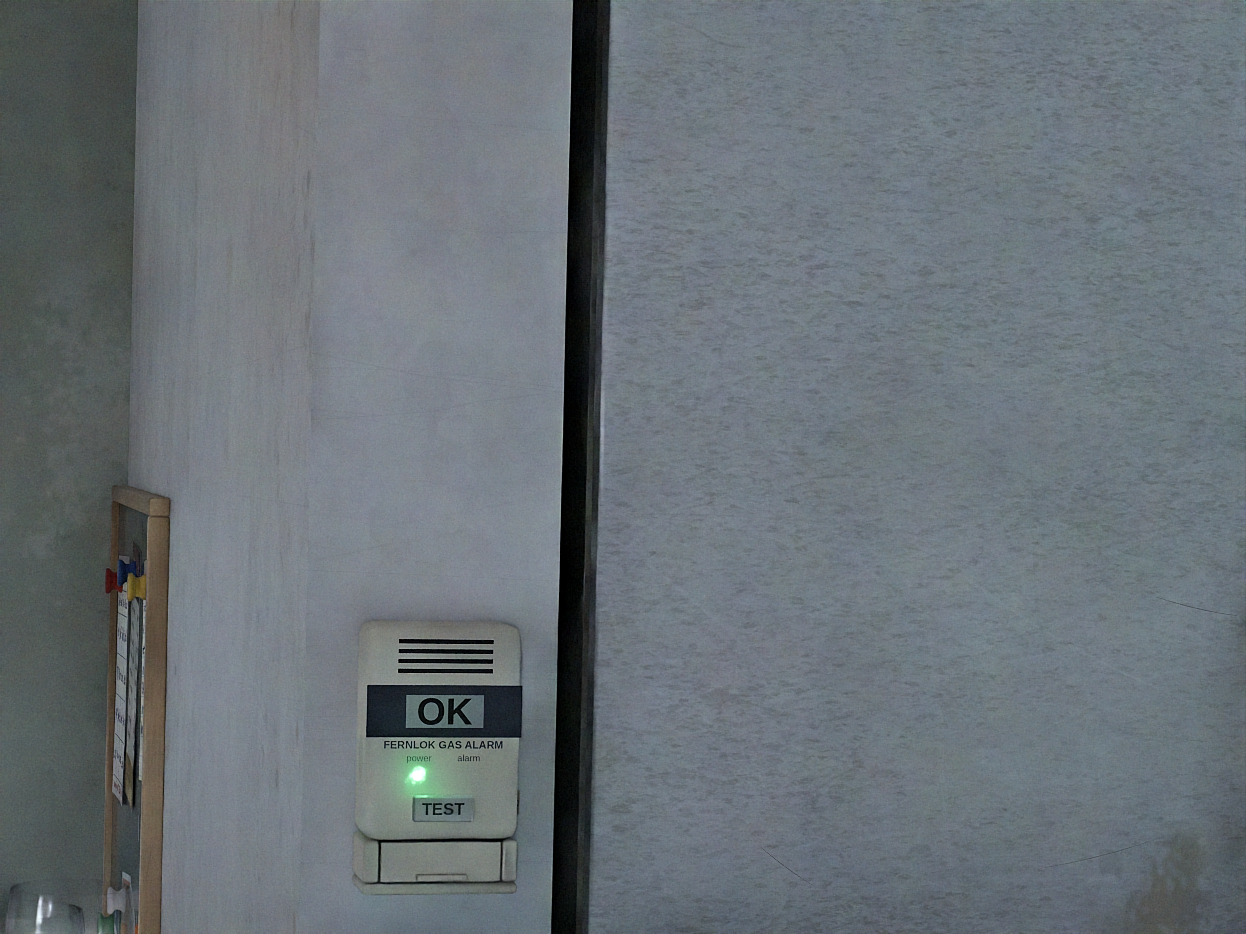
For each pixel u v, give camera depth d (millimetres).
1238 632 1536
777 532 1482
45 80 2740
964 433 1503
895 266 1494
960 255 1501
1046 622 1514
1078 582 1517
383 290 1421
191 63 2146
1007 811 1511
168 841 2201
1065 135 1512
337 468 1417
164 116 2399
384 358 1422
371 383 1420
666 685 1471
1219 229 1531
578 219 1514
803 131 1483
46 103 2740
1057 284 1513
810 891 1489
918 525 1498
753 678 1481
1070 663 1517
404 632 1388
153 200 2505
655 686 1470
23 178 2737
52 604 2748
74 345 2749
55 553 2748
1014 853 1512
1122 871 1524
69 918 2755
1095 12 1515
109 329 2756
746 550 1479
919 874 1501
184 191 2185
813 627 1487
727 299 1475
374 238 1420
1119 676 1523
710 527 1475
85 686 2755
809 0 1482
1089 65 1515
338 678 1419
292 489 1482
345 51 1416
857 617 1492
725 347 1475
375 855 1386
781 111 1480
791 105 1481
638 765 1469
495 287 1433
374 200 1420
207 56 2016
